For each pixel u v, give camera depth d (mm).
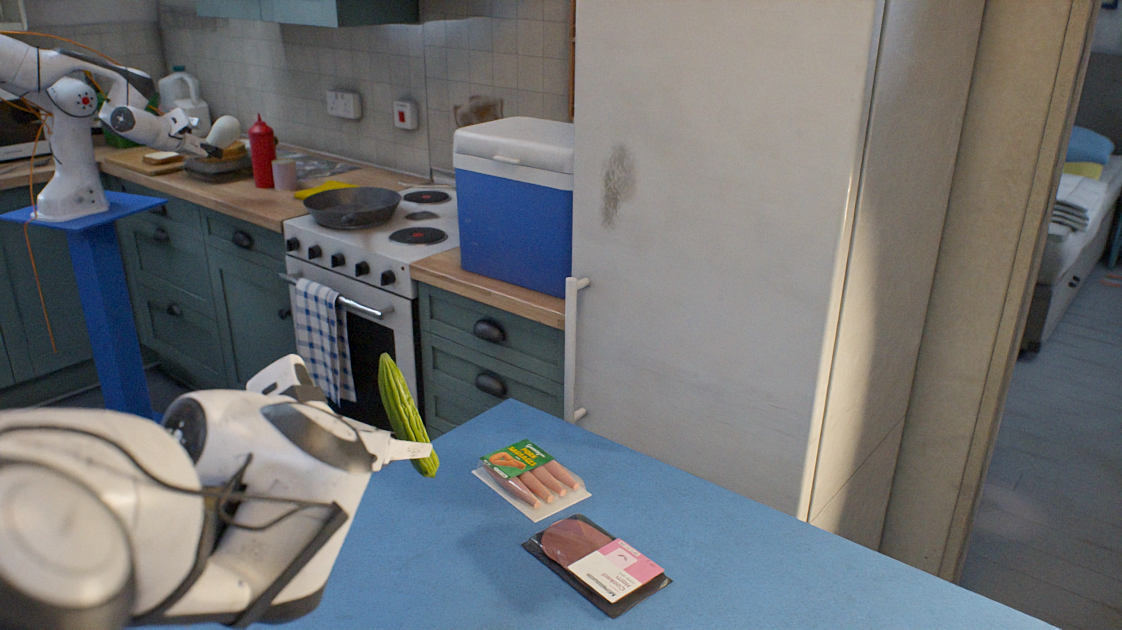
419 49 2717
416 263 2097
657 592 1246
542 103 2461
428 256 2158
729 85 1375
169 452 521
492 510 1427
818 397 1455
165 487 496
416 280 2145
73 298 3177
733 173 1419
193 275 2946
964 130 1766
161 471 506
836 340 1463
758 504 1449
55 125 2387
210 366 3082
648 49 1450
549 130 1931
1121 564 2439
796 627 1182
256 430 711
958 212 1824
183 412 708
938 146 1634
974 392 1921
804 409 1471
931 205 1703
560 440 1634
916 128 1494
